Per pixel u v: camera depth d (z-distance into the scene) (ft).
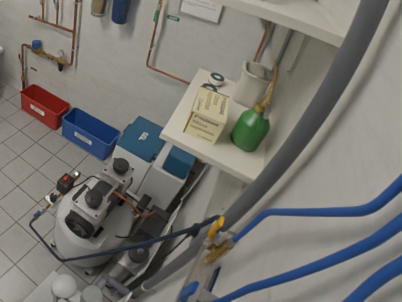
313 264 0.365
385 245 0.232
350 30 0.575
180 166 3.787
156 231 3.141
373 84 0.520
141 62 5.152
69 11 6.033
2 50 8.421
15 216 5.022
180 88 4.688
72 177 4.131
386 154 0.357
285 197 0.897
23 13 7.233
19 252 4.331
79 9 5.799
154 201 4.442
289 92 1.519
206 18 3.828
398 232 0.194
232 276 0.930
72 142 6.854
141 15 4.756
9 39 8.189
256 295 0.630
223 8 3.544
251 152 1.551
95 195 2.969
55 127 7.174
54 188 5.629
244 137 1.542
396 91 0.386
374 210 0.284
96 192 3.007
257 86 1.856
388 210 0.273
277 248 0.713
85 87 6.615
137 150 4.465
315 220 0.570
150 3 4.522
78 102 7.020
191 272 1.072
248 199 1.077
